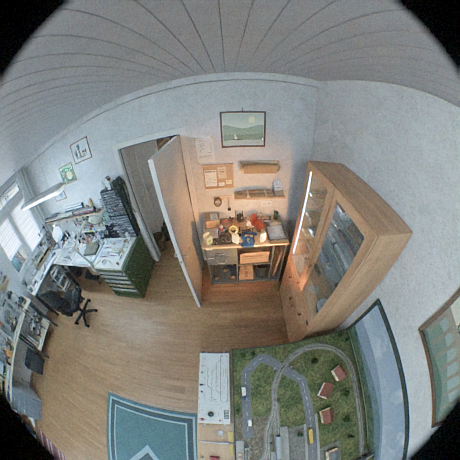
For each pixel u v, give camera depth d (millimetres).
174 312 2325
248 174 2090
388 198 785
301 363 1080
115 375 1502
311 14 182
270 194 2144
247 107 1570
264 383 1001
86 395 1106
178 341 2001
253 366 1112
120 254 2196
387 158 727
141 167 2797
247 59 802
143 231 2596
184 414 1271
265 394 934
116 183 1862
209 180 2115
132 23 175
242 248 2428
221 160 1966
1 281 758
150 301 2448
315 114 1567
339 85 980
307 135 1748
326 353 1098
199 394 971
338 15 136
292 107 1546
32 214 1758
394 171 689
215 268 2813
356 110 896
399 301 662
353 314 1163
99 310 2234
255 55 706
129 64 492
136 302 2420
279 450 535
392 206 755
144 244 2688
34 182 1681
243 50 618
